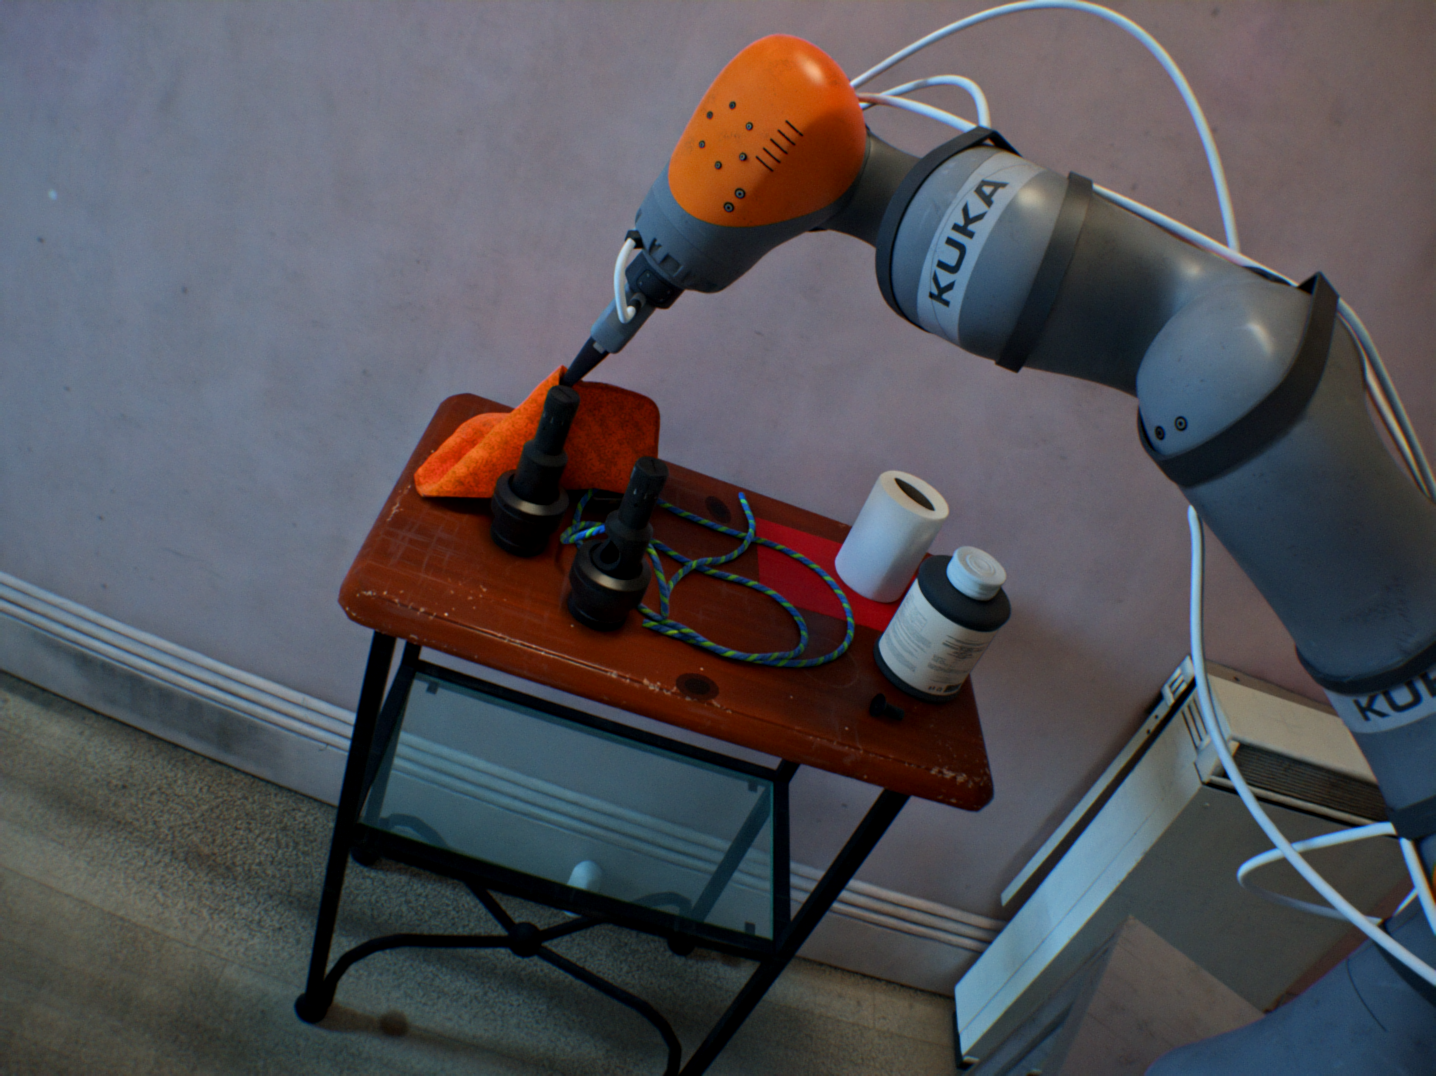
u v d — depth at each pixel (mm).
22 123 976
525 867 1483
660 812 1428
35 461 1202
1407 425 617
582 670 817
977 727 937
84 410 1158
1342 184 925
